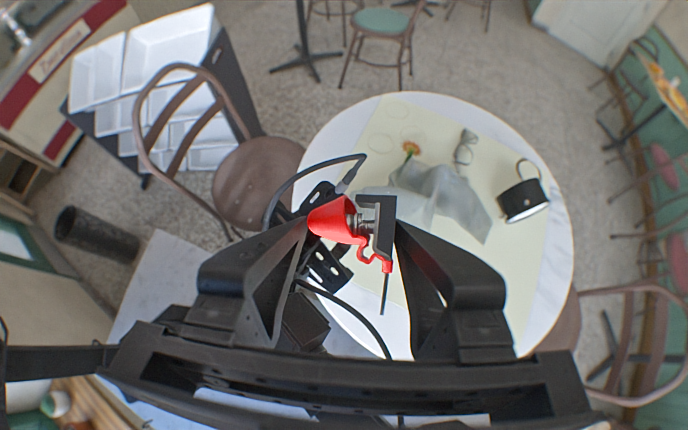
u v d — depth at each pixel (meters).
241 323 0.077
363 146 0.495
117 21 1.372
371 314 0.411
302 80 1.555
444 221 0.433
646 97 0.731
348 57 1.256
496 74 1.415
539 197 0.322
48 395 0.543
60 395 0.558
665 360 0.435
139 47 0.745
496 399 0.065
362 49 1.598
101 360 0.290
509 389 0.050
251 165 0.856
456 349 0.060
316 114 1.448
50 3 1.551
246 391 0.081
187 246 0.585
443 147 0.474
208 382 0.084
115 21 1.357
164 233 0.605
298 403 0.079
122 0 1.265
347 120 0.522
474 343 0.058
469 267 0.071
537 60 1.439
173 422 0.478
